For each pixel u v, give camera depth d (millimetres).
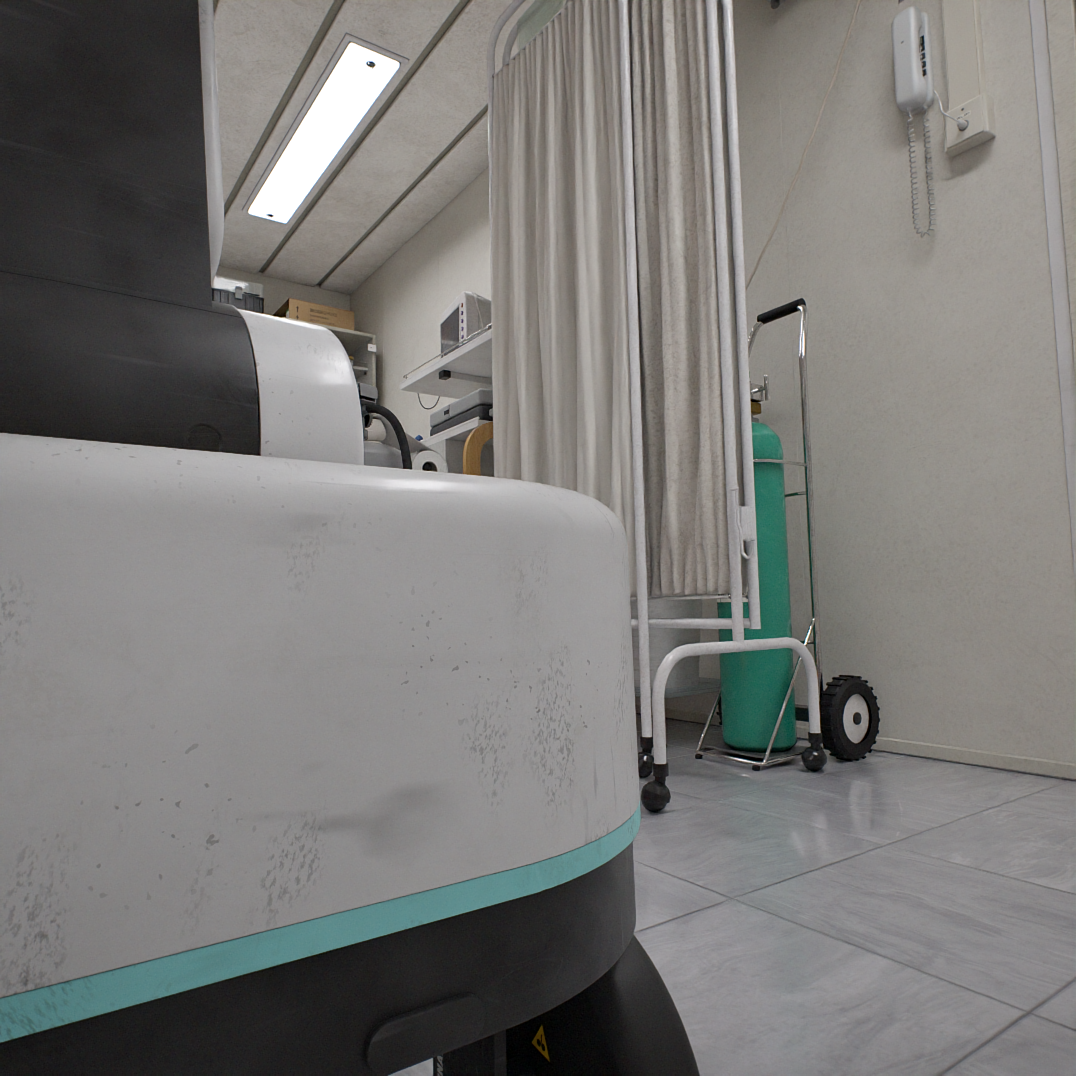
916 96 1594
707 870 949
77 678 192
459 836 246
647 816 1195
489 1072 338
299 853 218
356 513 237
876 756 1609
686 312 1496
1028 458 1445
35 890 183
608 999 333
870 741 1594
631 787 320
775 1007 626
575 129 1684
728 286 1415
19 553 187
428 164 3105
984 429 1512
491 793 255
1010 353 1477
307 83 2612
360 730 231
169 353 249
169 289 273
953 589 1552
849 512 1749
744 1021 607
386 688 237
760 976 679
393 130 2879
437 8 2298
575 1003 345
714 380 1414
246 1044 209
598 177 1656
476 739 253
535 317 1832
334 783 225
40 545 190
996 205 1506
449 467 2300
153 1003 198
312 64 2523
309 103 2702
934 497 1590
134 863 195
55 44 278
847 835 1077
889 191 1692
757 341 1979
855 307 1752
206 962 202
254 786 213
